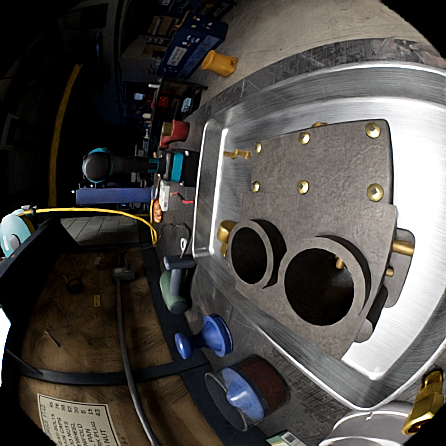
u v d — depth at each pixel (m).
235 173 0.255
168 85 4.579
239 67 1.553
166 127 0.416
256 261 0.128
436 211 0.053
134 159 0.277
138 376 0.308
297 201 0.086
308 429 0.113
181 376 0.354
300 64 0.127
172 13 1.397
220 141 0.281
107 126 8.988
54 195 2.013
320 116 0.126
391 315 0.081
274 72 0.163
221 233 0.236
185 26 1.317
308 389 0.140
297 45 0.809
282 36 0.883
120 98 5.045
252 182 0.122
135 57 2.486
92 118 7.488
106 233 1.281
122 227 1.484
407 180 0.072
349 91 0.087
